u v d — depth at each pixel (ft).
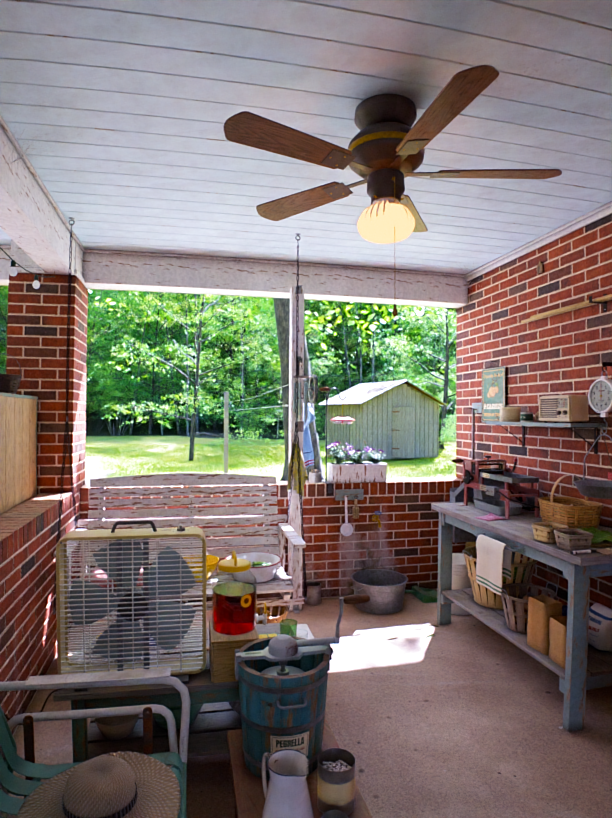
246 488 11.282
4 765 4.261
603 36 4.834
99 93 5.913
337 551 12.926
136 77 5.632
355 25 4.838
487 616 9.659
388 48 5.157
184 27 4.866
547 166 7.618
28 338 10.805
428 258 12.372
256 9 4.640
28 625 7.803
